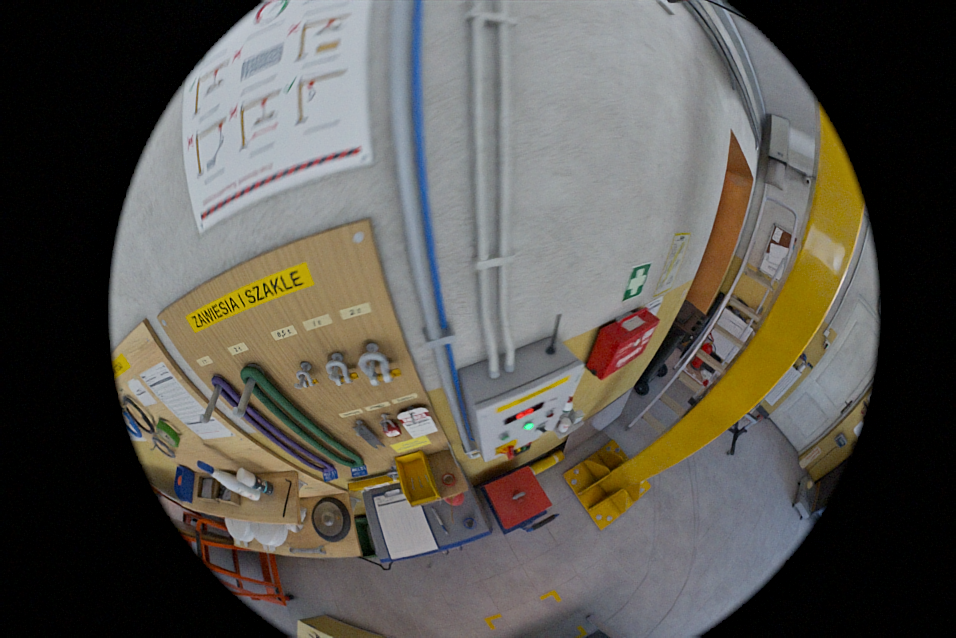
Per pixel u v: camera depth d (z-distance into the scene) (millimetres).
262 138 122
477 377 485
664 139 375
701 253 893
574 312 583
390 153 224
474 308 428
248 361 239
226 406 250
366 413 435
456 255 351
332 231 231
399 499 694
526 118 261
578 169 347
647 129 341
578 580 727
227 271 167
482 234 329
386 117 193
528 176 322
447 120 227
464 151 262
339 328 306
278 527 366
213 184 105
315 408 362
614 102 281
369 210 254
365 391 399
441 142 243
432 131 229
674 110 327
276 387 292
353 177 220
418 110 193
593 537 1000
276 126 125
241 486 255
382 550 488
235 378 233
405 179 222
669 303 974
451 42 153
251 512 243
